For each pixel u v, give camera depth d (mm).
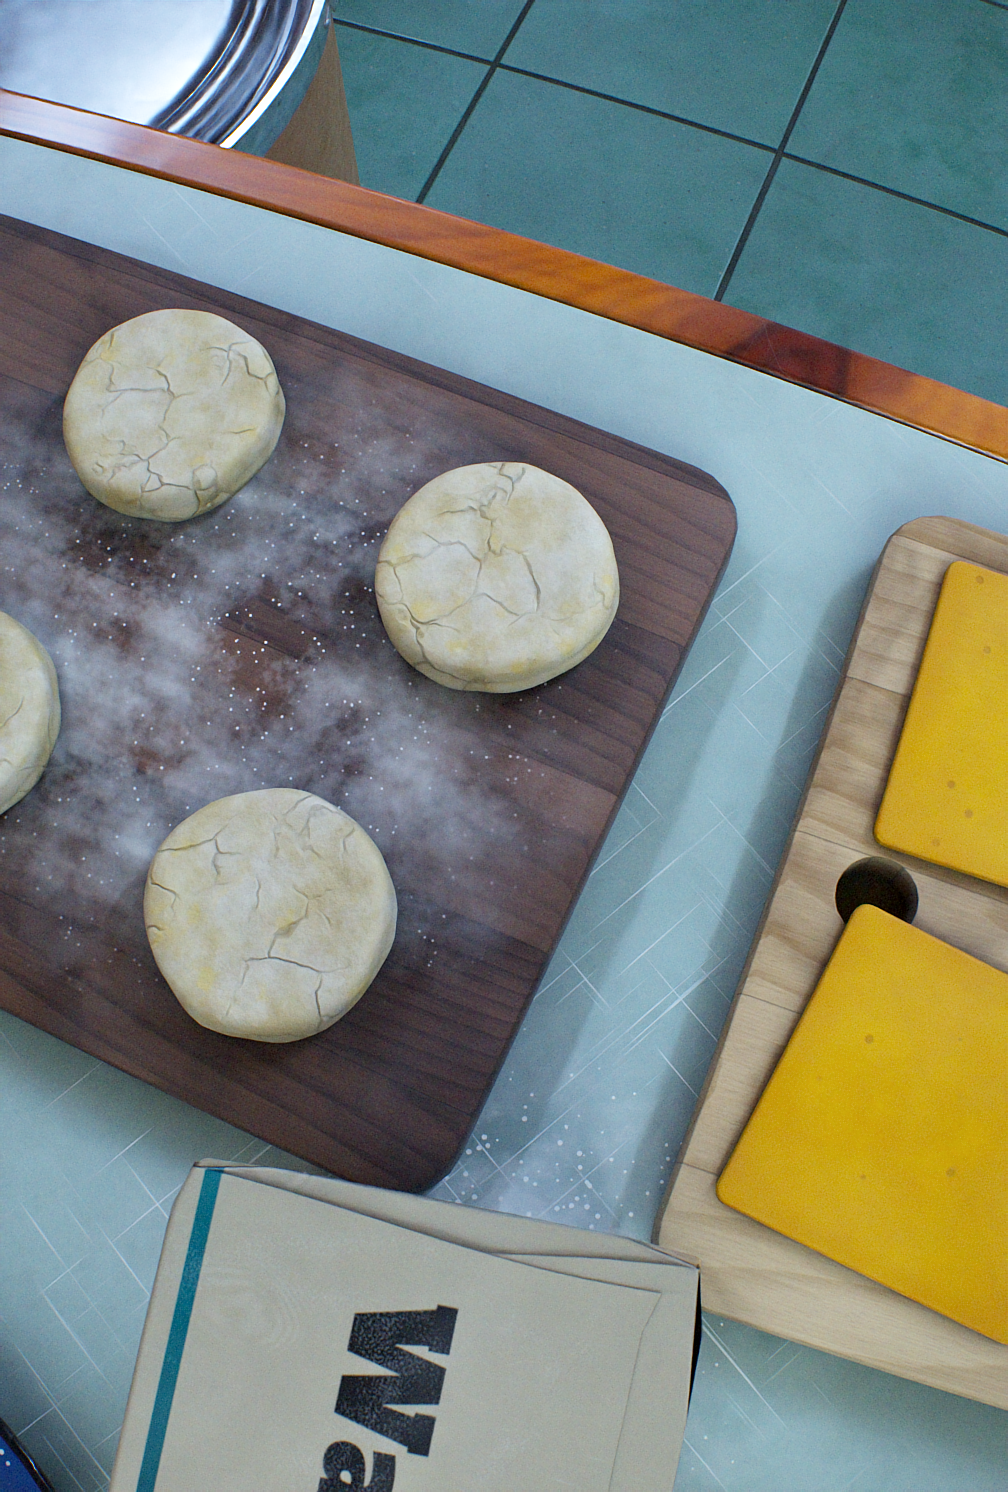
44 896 414
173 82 817
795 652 449
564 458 447
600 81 1598
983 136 1570
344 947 391
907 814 410
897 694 424
